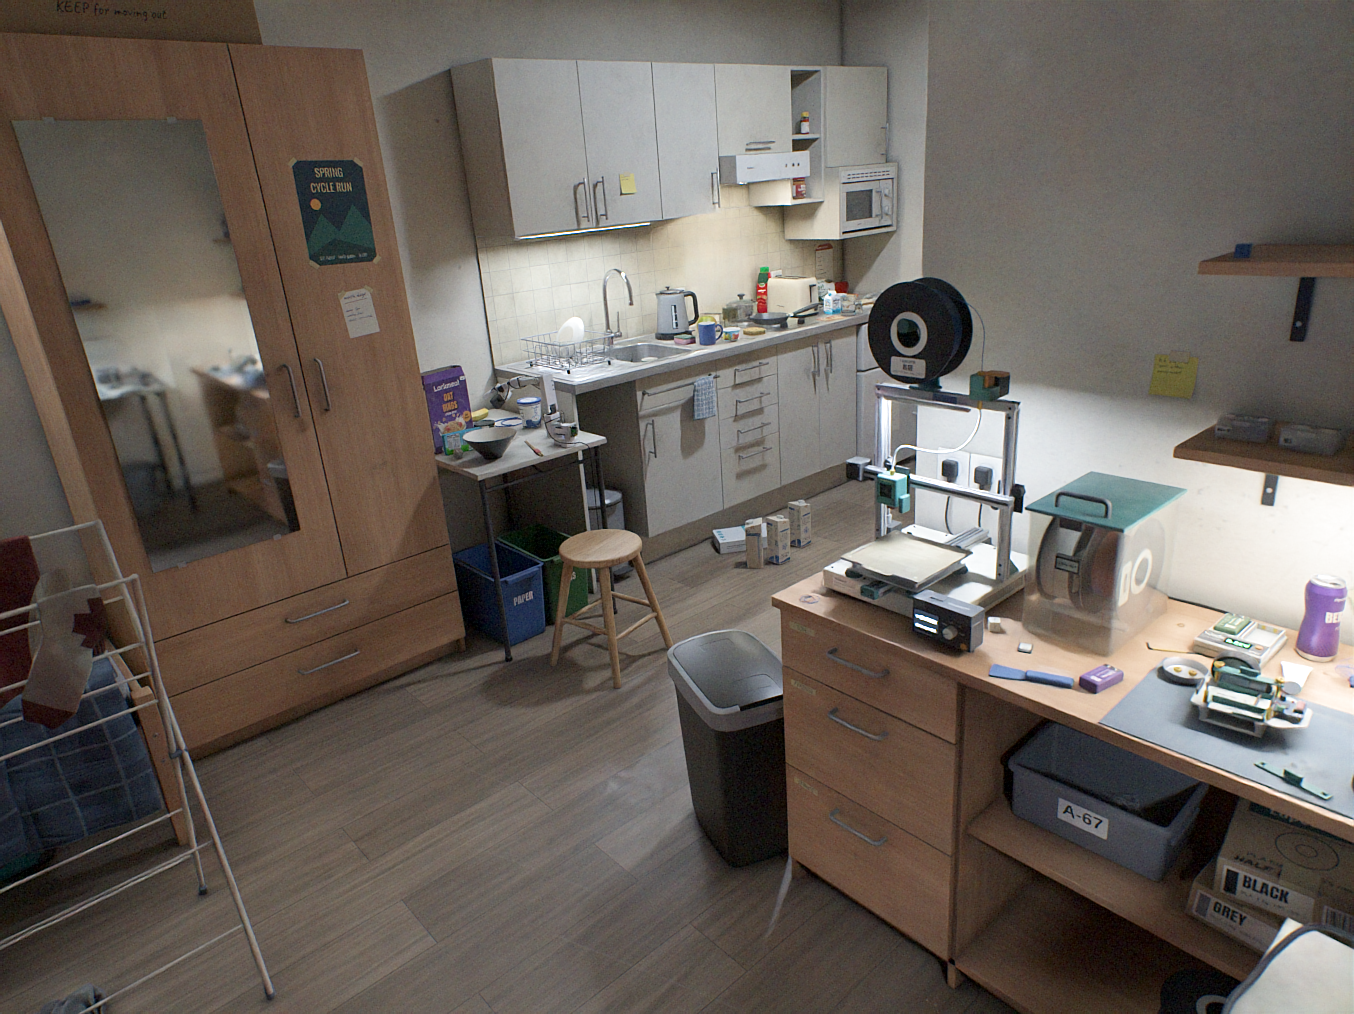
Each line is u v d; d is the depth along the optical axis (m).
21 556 1.876
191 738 2.810
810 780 2.040
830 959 1.996
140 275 2.450
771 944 2.044
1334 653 1.558
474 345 3.834
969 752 1.717
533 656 3.352
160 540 2.624
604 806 2.527
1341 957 1.065
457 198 3.643
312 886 2.320
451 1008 1.948
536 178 3.512
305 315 2.755
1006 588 1.831
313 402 2.827
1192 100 1.579
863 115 4.680
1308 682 1.514
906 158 4.796
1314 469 1.377
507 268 3.847
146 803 2.387
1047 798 1.722
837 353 4.546
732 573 3.919
